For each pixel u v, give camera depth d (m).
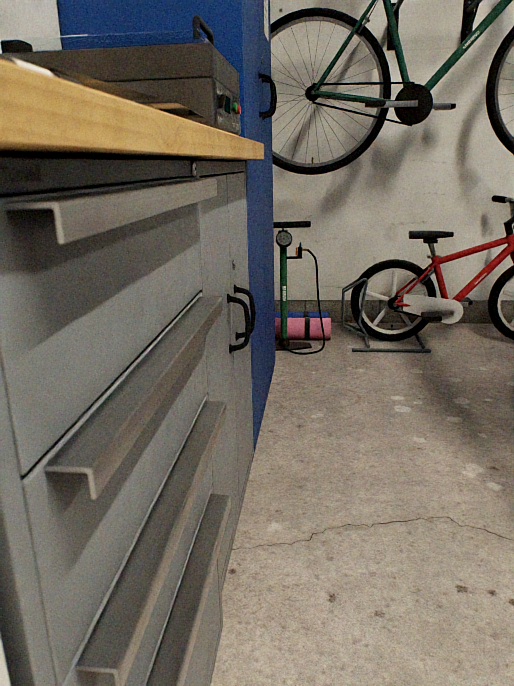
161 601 0.660
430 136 2.797
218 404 0.885
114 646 0.442
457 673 0.980
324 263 3.048
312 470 1.640
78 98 0.338
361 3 2.657
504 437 1.802
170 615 0.696
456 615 1.104
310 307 3.136
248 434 1.532
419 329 2.739
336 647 1.039
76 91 0.335
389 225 2.948
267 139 1.975
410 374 2.354
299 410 2.041
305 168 2.580
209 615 0.954
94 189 0.455
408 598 1.151
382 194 2.906
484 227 2.896
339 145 2.858
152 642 0.626
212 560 0.794
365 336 2.766
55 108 0.309
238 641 1.058
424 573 1.219
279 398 2.150
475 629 1.070
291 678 0.979
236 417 1.308
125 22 1.364
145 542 0.564
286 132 2.869
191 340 0.650
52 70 0.393
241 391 1.387
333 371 2.412
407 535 1.344
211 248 0.990
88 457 0.384
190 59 0.962
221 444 1.111
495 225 2.887
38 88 0.291
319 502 1.485
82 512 0.437
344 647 1.039
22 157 0.345
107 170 0.480
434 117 2.769
